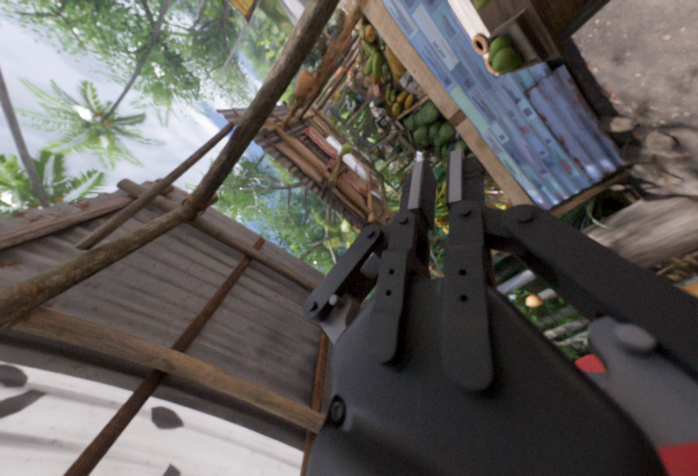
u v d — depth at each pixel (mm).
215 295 1077
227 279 1172
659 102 1914
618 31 1739
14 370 700
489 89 2310
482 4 982
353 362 93
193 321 950
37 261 868
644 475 55
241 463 806
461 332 72
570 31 988
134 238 920
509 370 69
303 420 900
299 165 2659
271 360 1066
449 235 99
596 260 72
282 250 1649
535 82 2266
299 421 897
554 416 62
